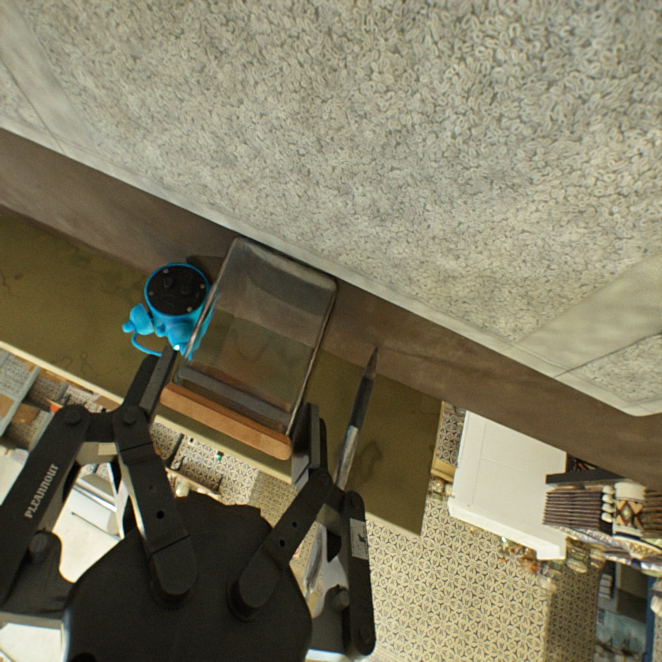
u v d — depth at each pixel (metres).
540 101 0.078
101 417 0.139
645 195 0.085
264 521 0.143
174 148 0.138
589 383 0.163
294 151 0.117
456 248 0.125
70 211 0.242
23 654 3.026
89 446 0.132
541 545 1.688
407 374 0.252
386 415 0.349
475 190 0.103
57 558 0.107
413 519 0.315
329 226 0.142
